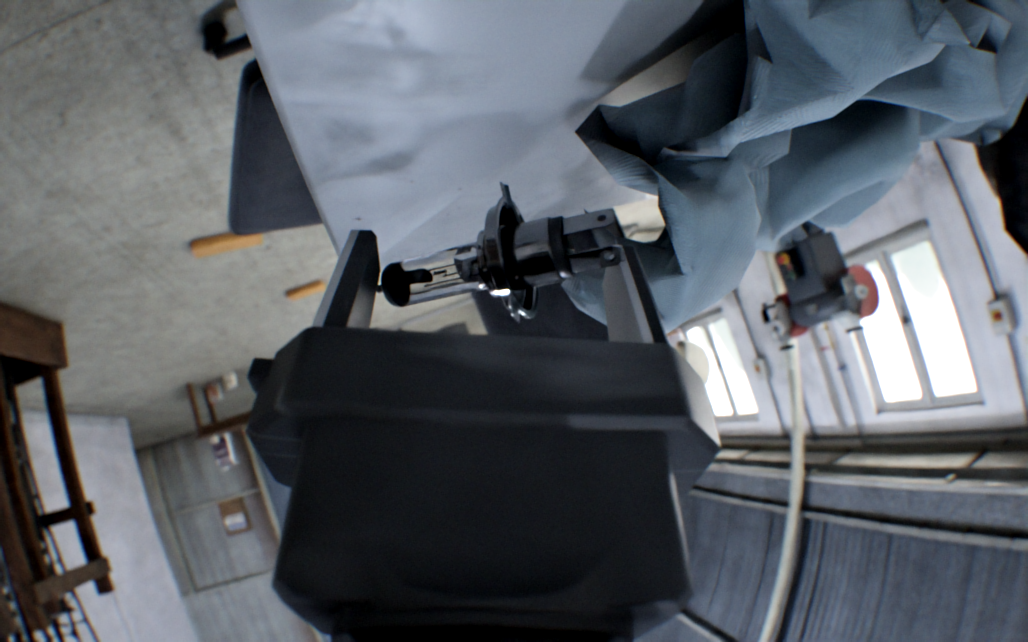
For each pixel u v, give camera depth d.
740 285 4.383
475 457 0.108
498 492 0.103
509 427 0.114
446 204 0.326
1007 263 2.051
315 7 0.135
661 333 0.150
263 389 0.123
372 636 0.088
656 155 0.229
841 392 3.533
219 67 1.009
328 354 0.119
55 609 1.336
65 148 0.980
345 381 0.114
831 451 3.739
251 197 0.773
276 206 0.824
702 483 4.890
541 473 0.107
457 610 0.081
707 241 0.223
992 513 1.936
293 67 0.157
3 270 1.274
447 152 0.259
